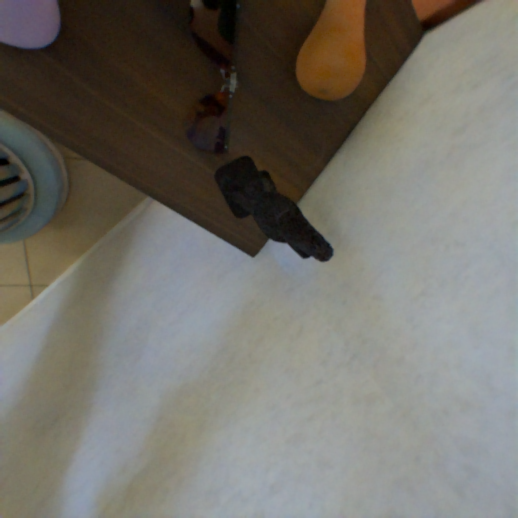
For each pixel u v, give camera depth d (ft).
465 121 0.790
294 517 0.566
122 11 0.860
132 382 1.242
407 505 0.489
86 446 1.134
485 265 0.579
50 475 1.156
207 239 1.827
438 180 0.766
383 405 0.598
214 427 0.823
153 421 0.995
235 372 0.918
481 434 0.475
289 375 0.789
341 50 0.864
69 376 1.702
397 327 0.662
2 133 2.952
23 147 3.031
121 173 1.029
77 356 1.840
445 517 0.467
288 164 1.189
